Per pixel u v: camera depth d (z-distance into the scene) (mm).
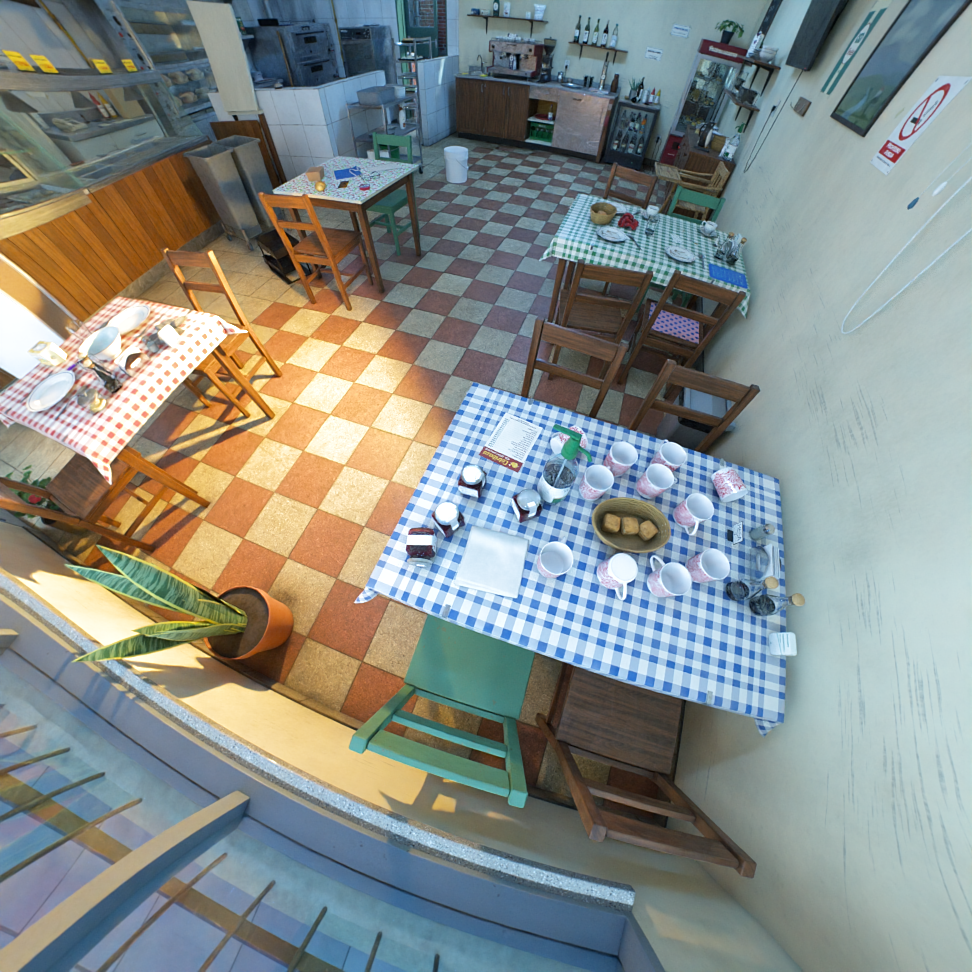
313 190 2031
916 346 775
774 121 1936
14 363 1630
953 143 742
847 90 1239
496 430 1142
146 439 1842
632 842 555
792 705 842
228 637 1175
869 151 1062
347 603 1518
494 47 3775
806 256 1401
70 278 1970
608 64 3813
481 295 2713
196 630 905
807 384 1218
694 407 1700
